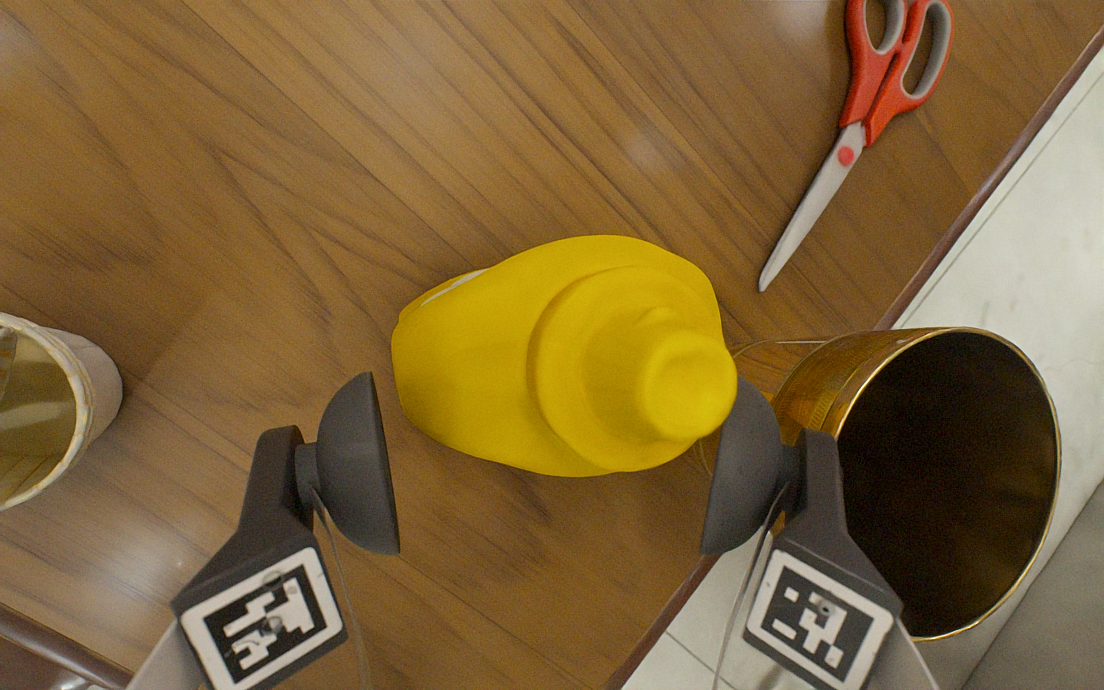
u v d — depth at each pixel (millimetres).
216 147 224
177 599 74
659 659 1172
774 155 305
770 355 189
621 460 102
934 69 323
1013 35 353
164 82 217
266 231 232
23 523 214
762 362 188
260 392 235
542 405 98
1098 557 1454
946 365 177
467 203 256
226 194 226
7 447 206
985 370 167
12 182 205
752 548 1225
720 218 297
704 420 84
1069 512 1547
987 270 1383
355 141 240
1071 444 1529
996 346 155
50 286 211
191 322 226
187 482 230
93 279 215
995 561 166
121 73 213
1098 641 1335
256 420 236
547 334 97
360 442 99
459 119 252
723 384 85
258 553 81
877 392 211
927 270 345
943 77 338
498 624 276
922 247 342
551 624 284
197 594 76
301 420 241
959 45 340
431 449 259
